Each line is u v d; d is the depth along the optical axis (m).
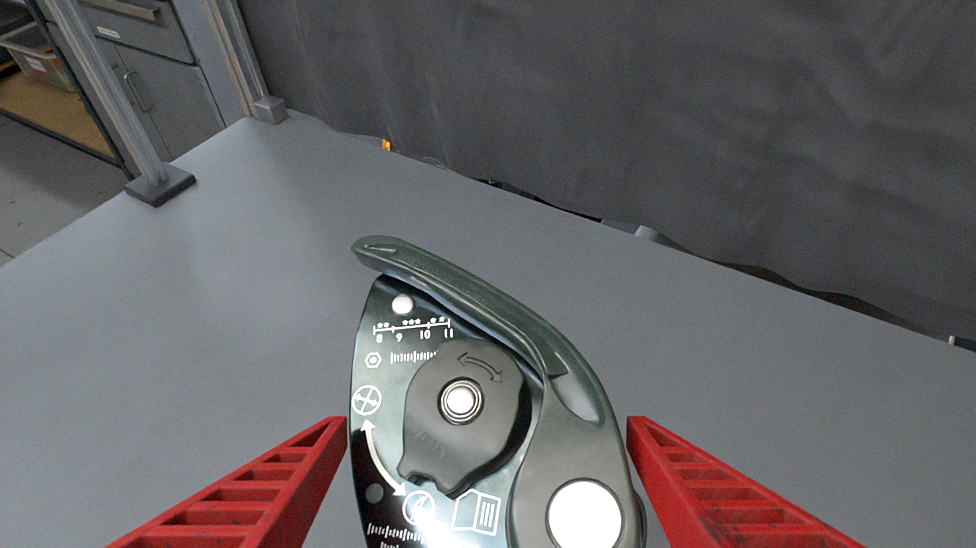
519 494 0.140
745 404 0.509
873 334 0.549
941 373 0.516
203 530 0.103
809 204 0.542
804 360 0.535
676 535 0.118
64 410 0.555
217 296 0.642
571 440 0.143
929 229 0.500
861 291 0.572
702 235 0.616
